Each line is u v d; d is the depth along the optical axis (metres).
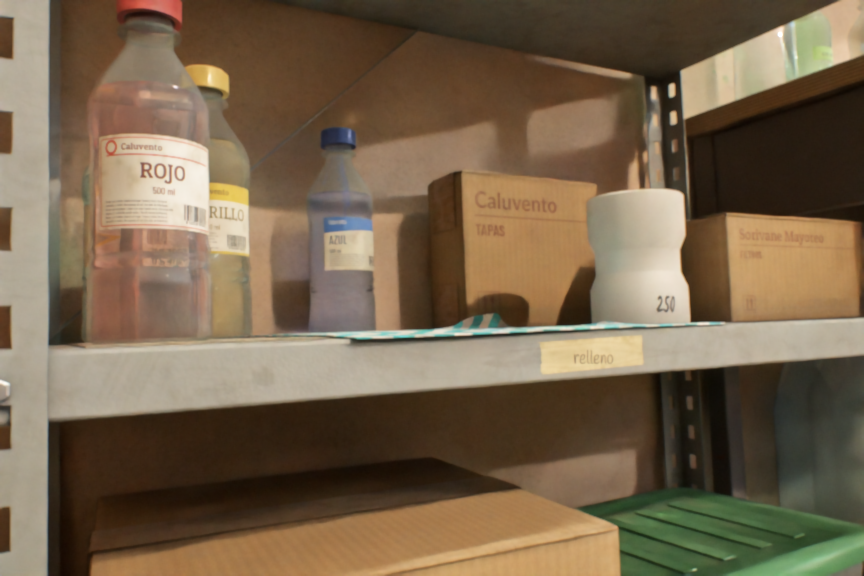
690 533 0.667
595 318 0.590
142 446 0.634
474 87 0.839
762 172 0.895
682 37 0.824
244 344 0.318
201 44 0.686
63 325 0.585
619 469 0.905
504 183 0.731
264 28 0.718
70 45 0.629
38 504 0.272
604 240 0.579
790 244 0.640
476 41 0.816
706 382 0.995
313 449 0.710
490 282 0.713
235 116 0.697
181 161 0.375
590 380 0.892
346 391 0.340
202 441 0.659
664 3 0.734
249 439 0.680
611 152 0.939
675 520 0.704
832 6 1.217
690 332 0.458
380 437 0.747
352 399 0.735
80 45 0.633
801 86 0.828
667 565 0.576
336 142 0.668
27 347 0.274
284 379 0.325
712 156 0.963
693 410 0.920
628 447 0.915
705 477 0.980
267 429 0.689
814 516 0.696
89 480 0.611
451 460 0.786
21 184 0.277
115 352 0.292
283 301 0.707
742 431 0.951
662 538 0.647
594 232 0.589
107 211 0.363
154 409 0.297
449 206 0.723
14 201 0.275
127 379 0.293
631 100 0.965
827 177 0.818
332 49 0.753
